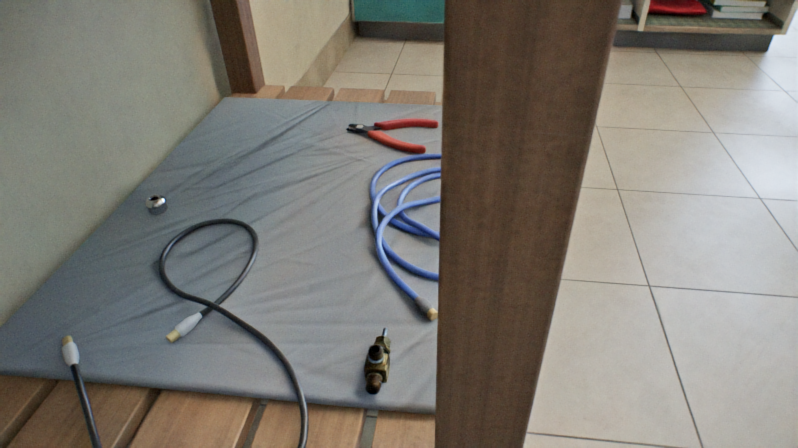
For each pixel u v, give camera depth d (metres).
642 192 1.123
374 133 0.785
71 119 0.613
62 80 0.596
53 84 0.584
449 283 0.214
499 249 0.200
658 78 1.627
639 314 0.844
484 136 0.171
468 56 0.156
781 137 1.318
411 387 0.444
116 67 0.683
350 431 0.424
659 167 1.204
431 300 0.525
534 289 0.210
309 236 0.607
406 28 1.912
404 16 1.819
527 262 0.202
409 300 0.525
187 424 0.430
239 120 0.846
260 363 0.464
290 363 0.458
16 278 0.554
